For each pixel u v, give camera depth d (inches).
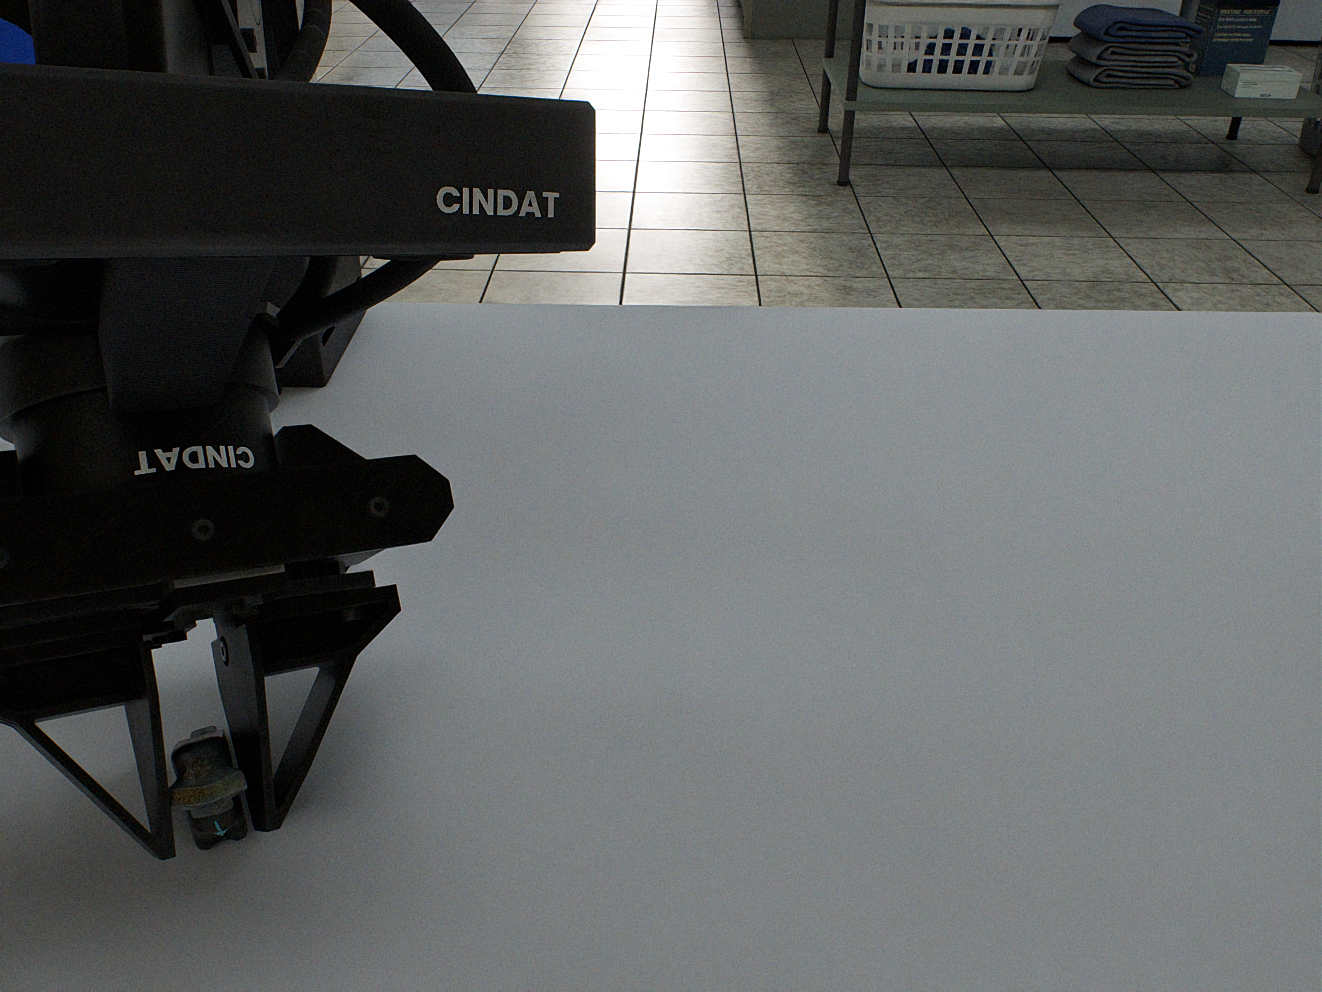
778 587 14.70
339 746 12.22
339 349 20.13
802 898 10.63
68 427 9.94
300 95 6.95
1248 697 13.04
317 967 9.96
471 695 12.92
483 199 7.71
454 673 13.23
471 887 10.69
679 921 10.40
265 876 10.77
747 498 16.50
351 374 19.74
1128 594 14.66
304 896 10.59
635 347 20.80
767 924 10.39
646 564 15.10
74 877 10.74
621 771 11.96
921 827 11.37
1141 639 13.90
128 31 8.11
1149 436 18.21
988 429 18.34
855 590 14.67
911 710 12.79
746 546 15.48
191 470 10.11
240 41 10.30
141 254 6.71
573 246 8.18
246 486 9.72
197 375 9.69
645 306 22.41
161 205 6.67
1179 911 10.56
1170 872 10.94
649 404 18.93
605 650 13.61
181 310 8.70
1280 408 19.08
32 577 8.78
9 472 9.97
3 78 6.13
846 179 135.79
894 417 18.65
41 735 9.69
